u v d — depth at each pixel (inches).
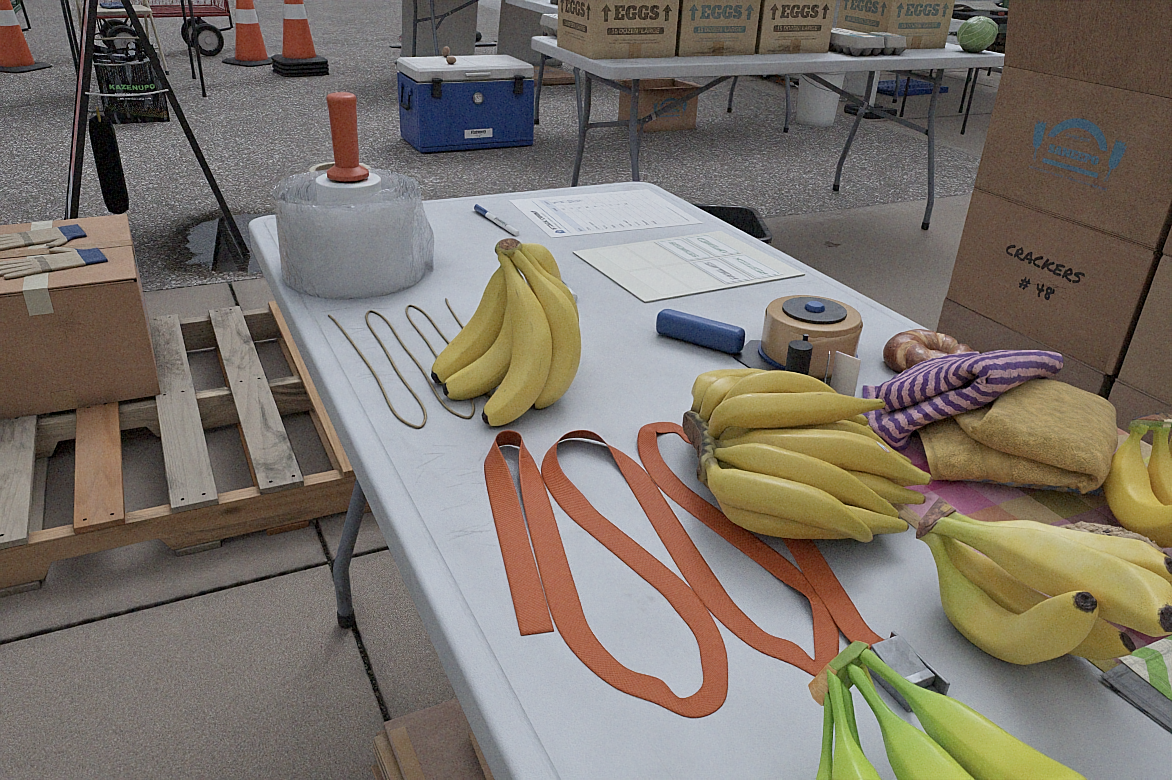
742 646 26.05
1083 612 22.18
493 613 26.85
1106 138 78.67
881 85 283.39
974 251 93.37
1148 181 76.04
